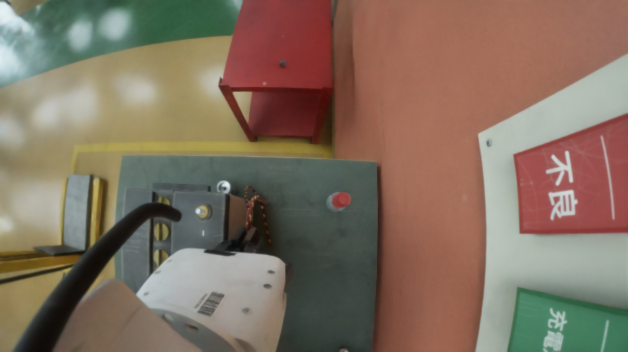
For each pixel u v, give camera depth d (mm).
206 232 278
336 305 464
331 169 514
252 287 135
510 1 137
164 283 122
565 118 103
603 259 71
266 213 485
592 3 65
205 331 86
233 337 93
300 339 443
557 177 99
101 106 1264
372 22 574
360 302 469
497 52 172
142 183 466
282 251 474
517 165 134
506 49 159
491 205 183
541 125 126
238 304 116
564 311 78
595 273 74
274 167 503
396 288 404
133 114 1280
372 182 517
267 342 107
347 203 397
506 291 149
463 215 239
